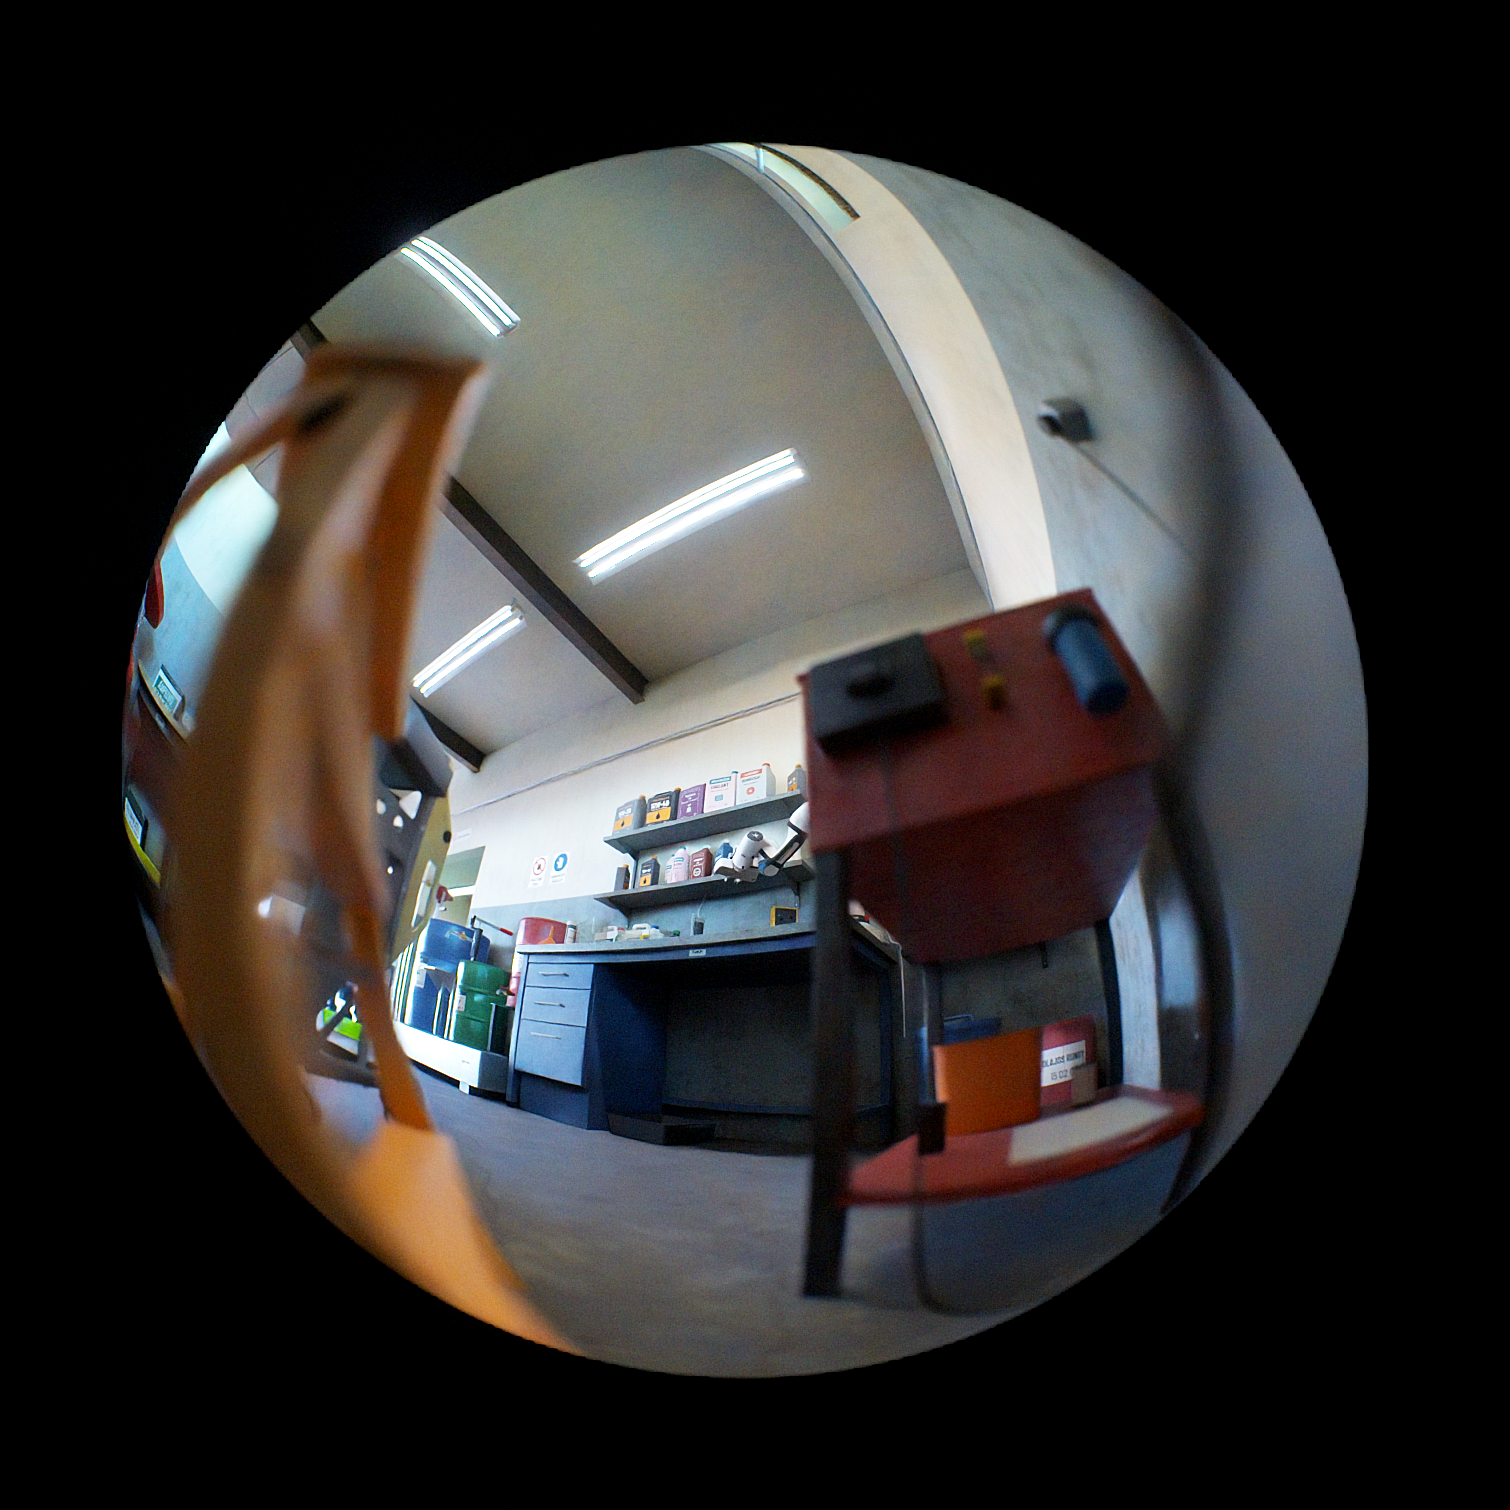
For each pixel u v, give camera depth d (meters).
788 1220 0.661
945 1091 0.756
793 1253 0.471
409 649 0.384
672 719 3.915
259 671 0.078
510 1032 2.989
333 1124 0.053
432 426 0.212
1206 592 0.067
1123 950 1.250
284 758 0.086
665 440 2.624
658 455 2.709
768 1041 2.211
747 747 3.356
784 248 1.517
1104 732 0.521
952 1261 0.334
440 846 1.188
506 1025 2.766
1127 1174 0.390
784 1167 1.247
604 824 3.652
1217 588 0.066
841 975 0.551
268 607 0.085
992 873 0.714
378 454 0.140
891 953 2.058
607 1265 0.363
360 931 0.350
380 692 0.410
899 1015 1.995
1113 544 0.694
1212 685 0.084
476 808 4.836
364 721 0.412
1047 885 0.766
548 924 2.803
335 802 0.187
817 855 0.657
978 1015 1.816
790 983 2.274
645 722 4.072
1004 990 1.817
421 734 1.016
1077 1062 1.225
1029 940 1.064
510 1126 1.338
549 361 2.098
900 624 3.277
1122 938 1.263
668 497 2.962
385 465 0.210
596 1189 0.778
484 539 2.920
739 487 2.624
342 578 0.255
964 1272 0.282
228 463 0.079
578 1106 1.789
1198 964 0.340
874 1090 1.839
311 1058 0.061
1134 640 0.766
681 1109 2.176
